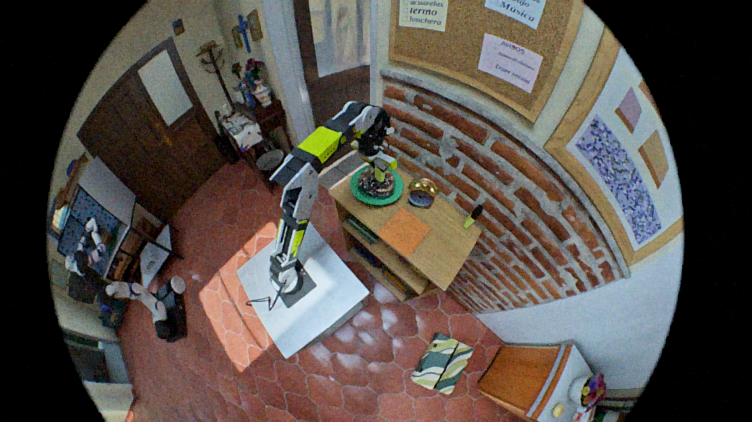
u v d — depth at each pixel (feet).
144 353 2.554
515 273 2.138
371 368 3.623
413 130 1.991
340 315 1.884
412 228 2.205
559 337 1.755
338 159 6.554
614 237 0.542
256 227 5.321
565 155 0.771
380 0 0.745
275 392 3.183
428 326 4.056
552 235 1.321
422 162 2.286
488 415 2.611
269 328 1.781
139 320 3.201
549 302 1.747
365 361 3.714
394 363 3.677
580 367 1.008
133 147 2.284
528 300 2.155
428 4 0.584
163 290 3.543
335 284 2.040
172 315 3.287
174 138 3.896
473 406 2.875
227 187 6.207
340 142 1.182
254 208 5.671
